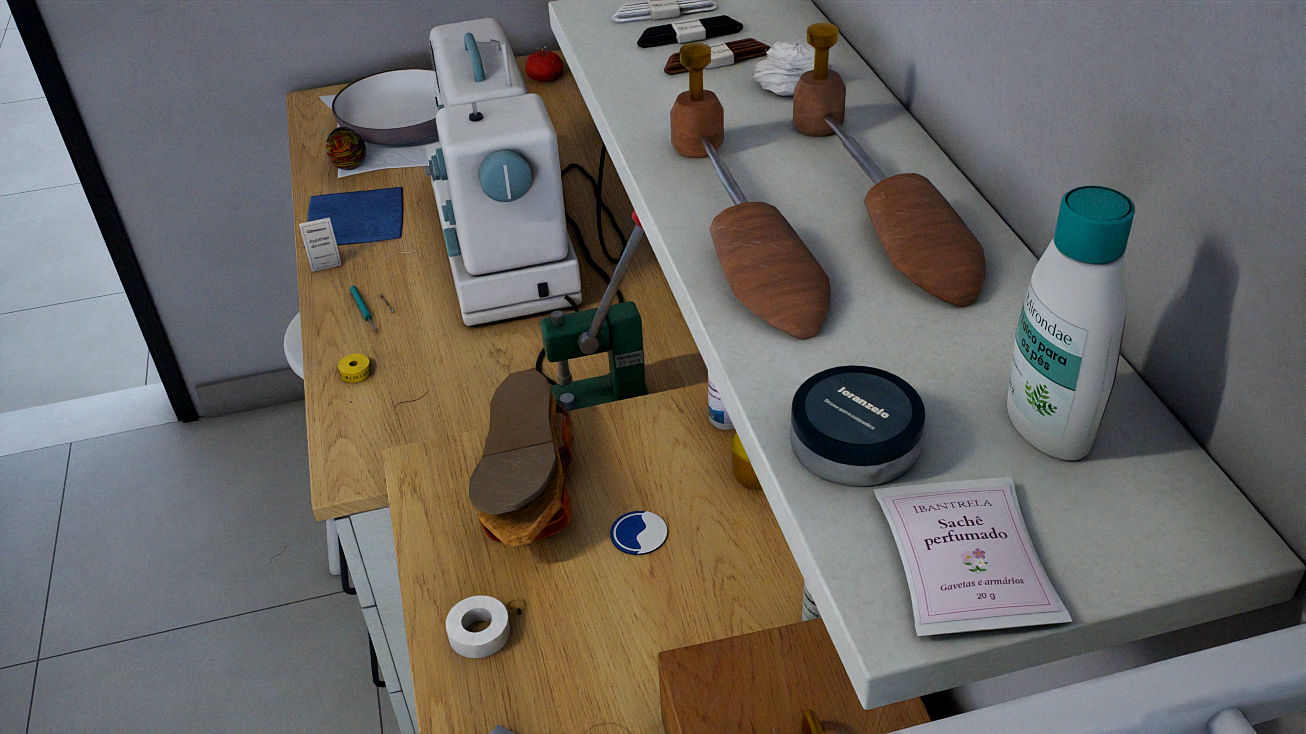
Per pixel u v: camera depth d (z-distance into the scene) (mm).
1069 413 601
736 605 1201
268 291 2573
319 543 2427
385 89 2230
